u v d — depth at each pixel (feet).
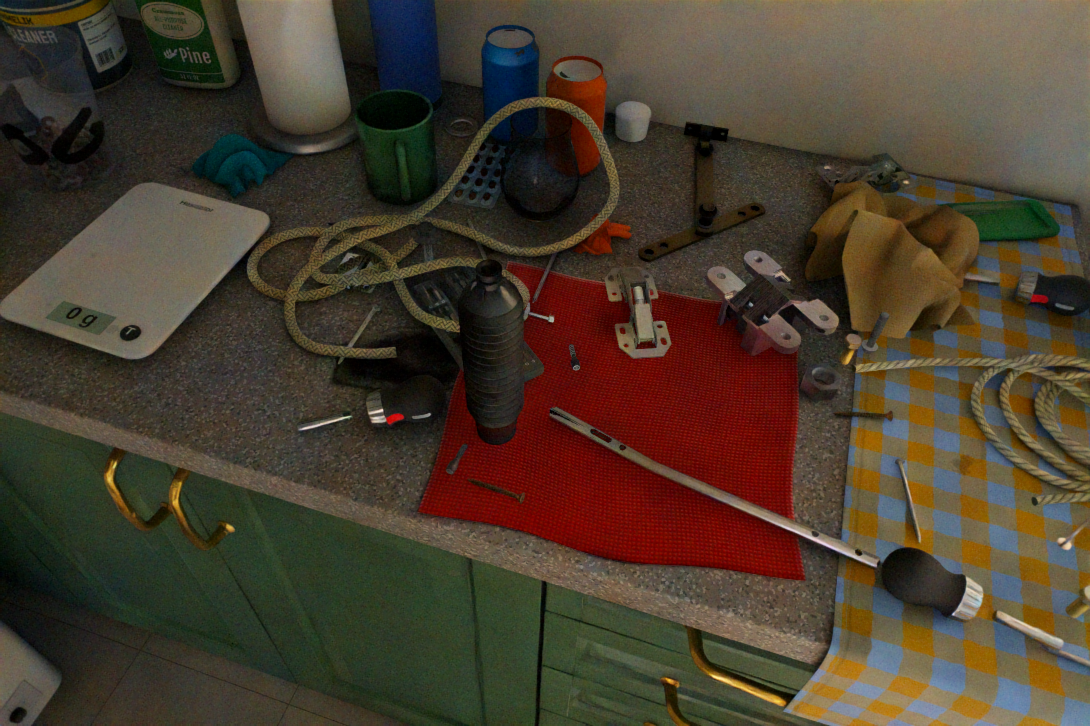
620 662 2.687
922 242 2.665
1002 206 2.972
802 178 3.080
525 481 2.156
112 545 3.488
